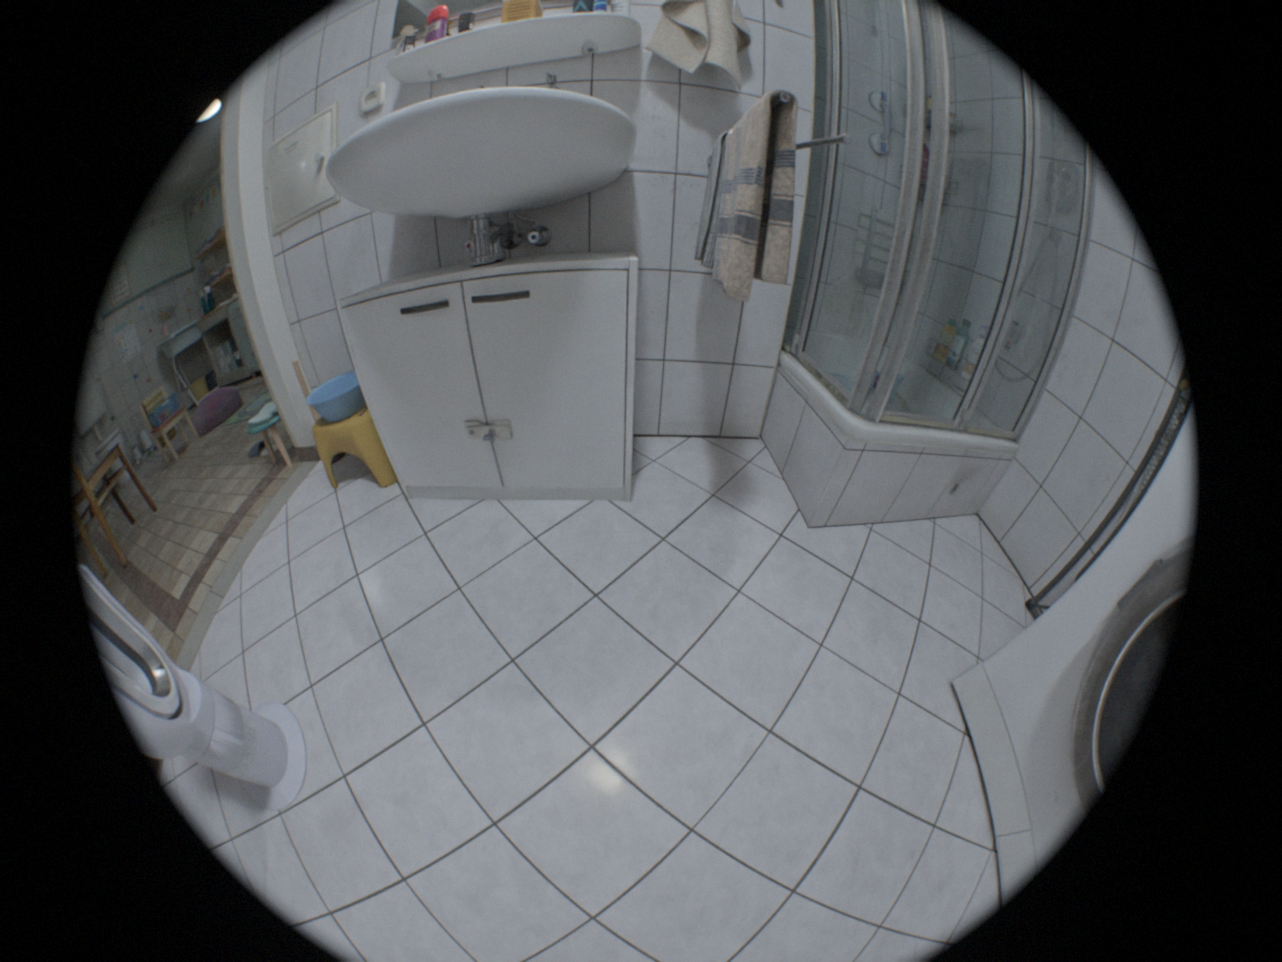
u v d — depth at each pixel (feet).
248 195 1.121
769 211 1.175
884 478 2.302
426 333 1.817
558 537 2.515
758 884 0.802
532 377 2.080
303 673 1.385
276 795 0.681
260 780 0.640
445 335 1.843
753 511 2.781
